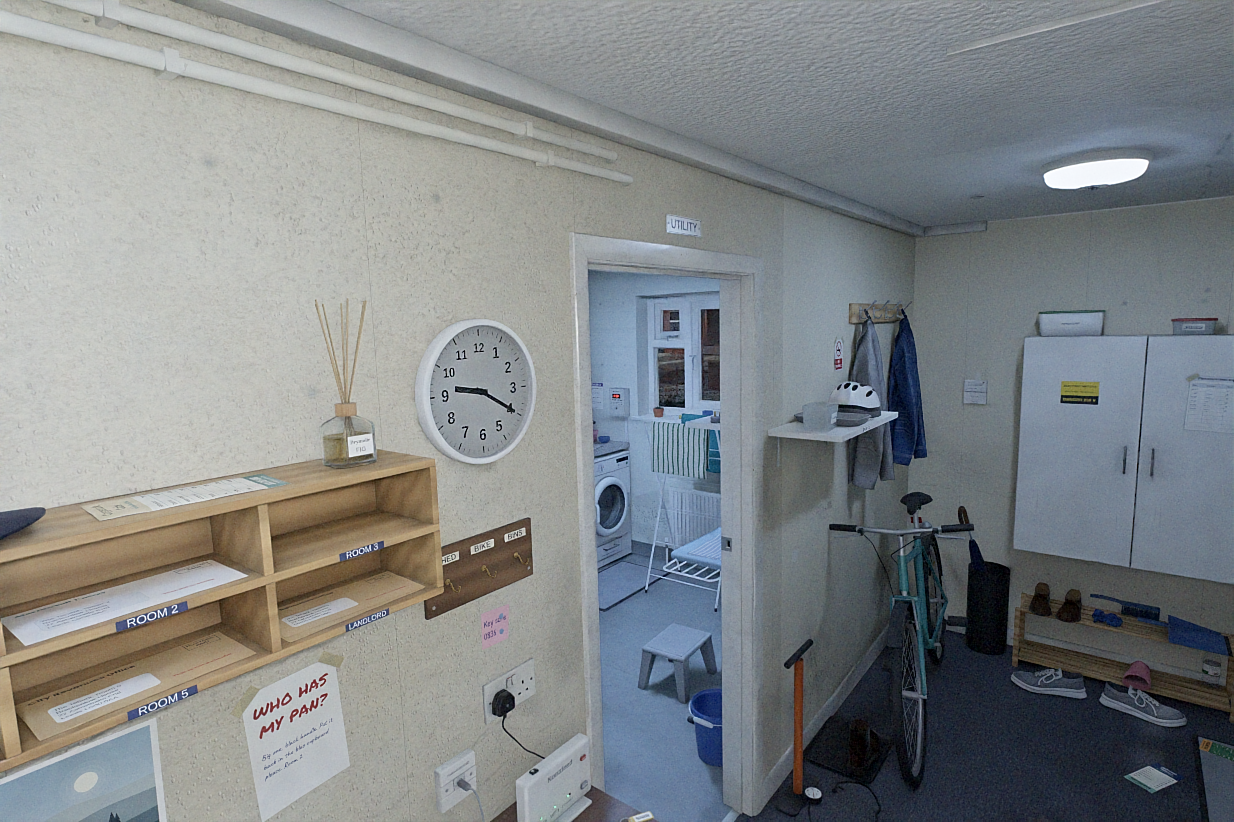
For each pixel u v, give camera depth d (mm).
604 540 5013
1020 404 3528
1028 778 2627
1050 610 3333
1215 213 2968
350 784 1146
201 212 913
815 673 2904
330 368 1073
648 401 5232
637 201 1690
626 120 1540
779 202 2340
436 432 1200
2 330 760
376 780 1186
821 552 2873
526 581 1456
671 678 3439
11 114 755
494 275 1332
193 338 915
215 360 938
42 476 796
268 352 995
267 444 1001
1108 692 3083
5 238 758
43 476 797
